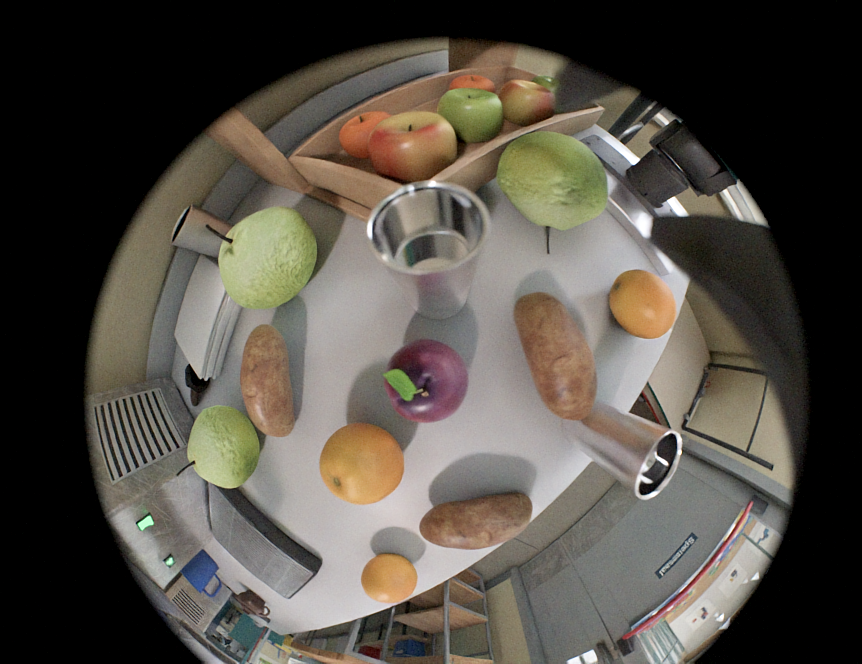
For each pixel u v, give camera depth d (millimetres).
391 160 84
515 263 159
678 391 768
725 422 545
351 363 175
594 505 1255
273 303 128
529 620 831
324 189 137
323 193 129
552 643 594
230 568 284
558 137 57
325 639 1872
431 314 148
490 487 198
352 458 124
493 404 182
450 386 127
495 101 56
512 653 656
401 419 185
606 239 149
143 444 72
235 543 199
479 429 186
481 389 180
